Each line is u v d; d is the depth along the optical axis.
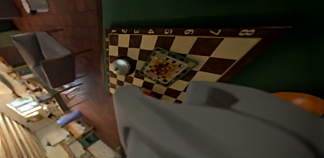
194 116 0.052
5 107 4.785
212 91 0.082
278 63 0.164
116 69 0.338
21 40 1.350
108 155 5.124
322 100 0.146
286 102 0.051
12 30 3.073
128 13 0.260
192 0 0.181
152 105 0.066
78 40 1.526
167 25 0.225
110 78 0.458
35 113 5.827
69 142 6.053
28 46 1.429
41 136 6.725
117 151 1.912
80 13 1.191
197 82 0.102
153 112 0.059
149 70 0.303
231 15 0.165
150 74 0.308
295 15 0.134
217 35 0.179
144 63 0.303
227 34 0.171
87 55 1.613
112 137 3.758
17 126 5.285
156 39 0.244
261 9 0.146
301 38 0.140
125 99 0.079
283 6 0.135
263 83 0.187
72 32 1.501
